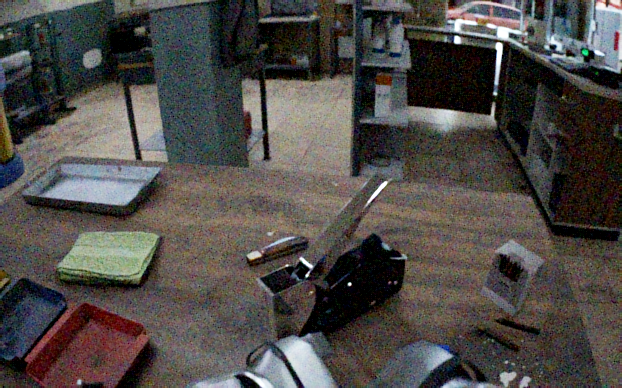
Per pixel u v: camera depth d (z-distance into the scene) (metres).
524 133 3.029
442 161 2.983
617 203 1.840
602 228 1.945
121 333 0.477
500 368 0.423
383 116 2.281
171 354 0.461
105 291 0.557
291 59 5.269
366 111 2.380
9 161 2.823
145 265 0.589
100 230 0.704
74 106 4.988
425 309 0.527
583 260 1.855
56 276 0.579
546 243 0.641
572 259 1.873
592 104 1.630
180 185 0.858
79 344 0.453
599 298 1.579
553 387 0.381
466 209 0.751
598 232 1.985
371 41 2.862
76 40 5.122
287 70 5.866
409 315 0.519
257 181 0.866
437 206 0.764
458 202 0.775
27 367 0.367
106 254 0.591
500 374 0.415
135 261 0.583
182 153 2.185
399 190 0.822
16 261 0.606
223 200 0.797
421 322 0.506
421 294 0.554
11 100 4.077
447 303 0.534
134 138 2.678
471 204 0.768
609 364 1.221
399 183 0.848
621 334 1.346
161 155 3.184
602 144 1.712
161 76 1.968
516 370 0.416
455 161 2.985
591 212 1.920
